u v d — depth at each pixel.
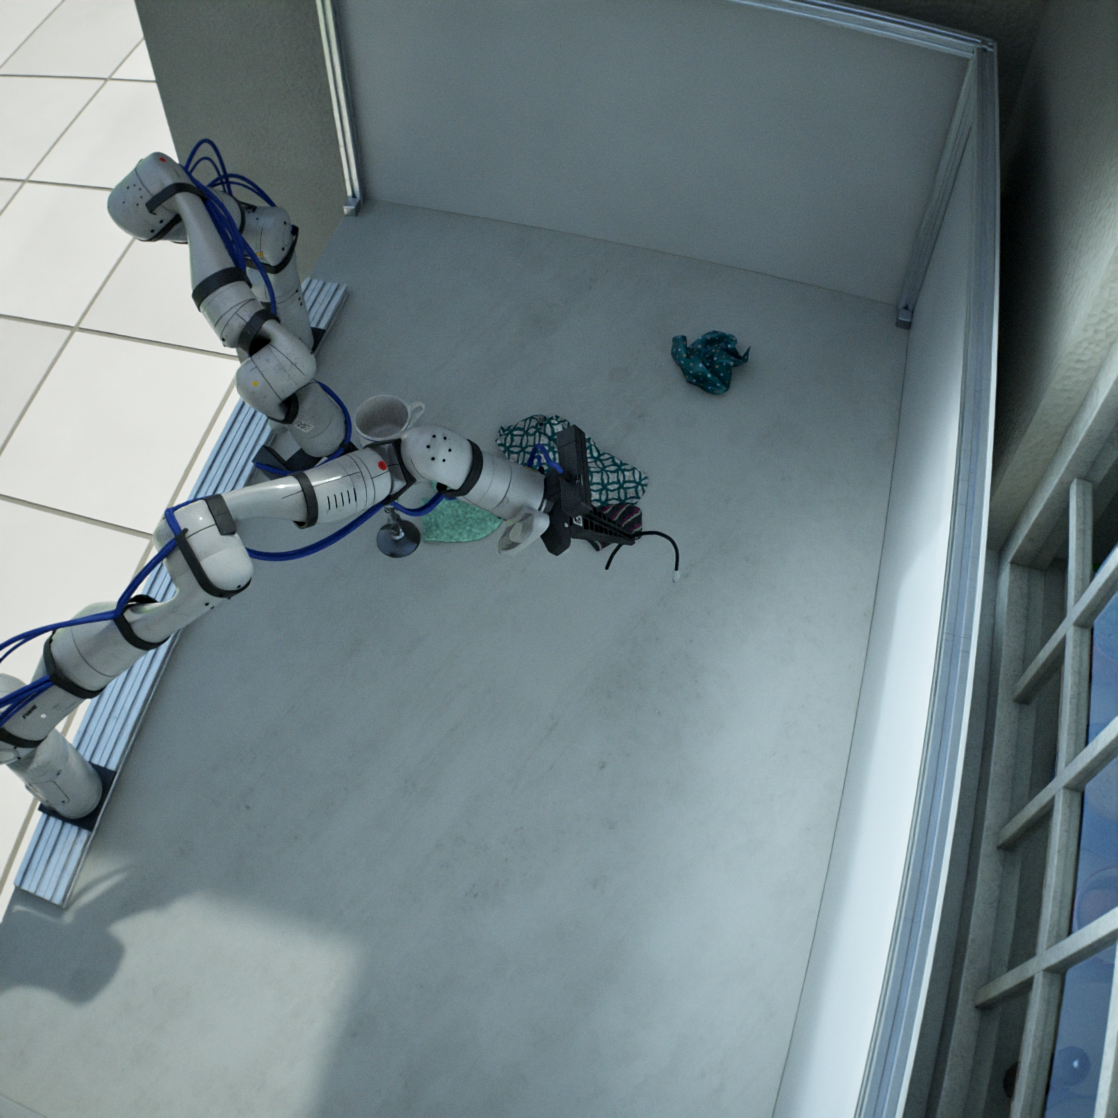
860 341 2.139
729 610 1.842
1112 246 1.147
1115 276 1.169
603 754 1.717
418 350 2.119
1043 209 1.523
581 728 1.738
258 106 2.338
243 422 1.997
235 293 1.387
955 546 1.138
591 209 2.209
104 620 1.247
